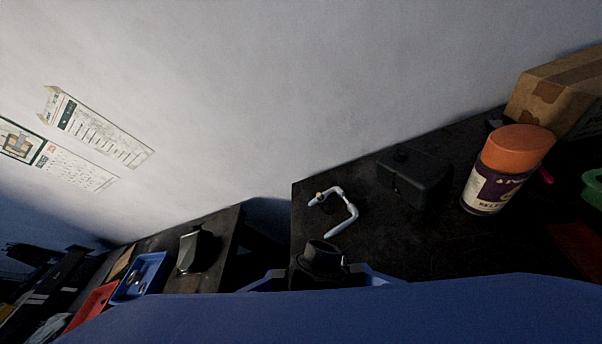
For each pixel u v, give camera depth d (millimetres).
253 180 744
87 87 433
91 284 1101
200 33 355
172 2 316
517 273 59
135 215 999
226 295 70
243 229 813
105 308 734
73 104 465
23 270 2485
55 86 425
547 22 333
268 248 936
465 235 306
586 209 245
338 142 589
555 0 307
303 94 462
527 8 318
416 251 332
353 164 577
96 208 936
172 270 720
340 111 500
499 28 344
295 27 350
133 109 485
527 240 259
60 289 1050
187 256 585
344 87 447
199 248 603
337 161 659
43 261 1566
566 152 300
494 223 295
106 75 412
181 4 318
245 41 368
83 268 1169
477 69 407
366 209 448
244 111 498
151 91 447
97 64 393
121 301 728
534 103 330
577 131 286
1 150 592
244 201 874
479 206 295
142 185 769
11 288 3606
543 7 316
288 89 451
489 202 275
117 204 901
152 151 608
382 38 364
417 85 440
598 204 232
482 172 248
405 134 562
